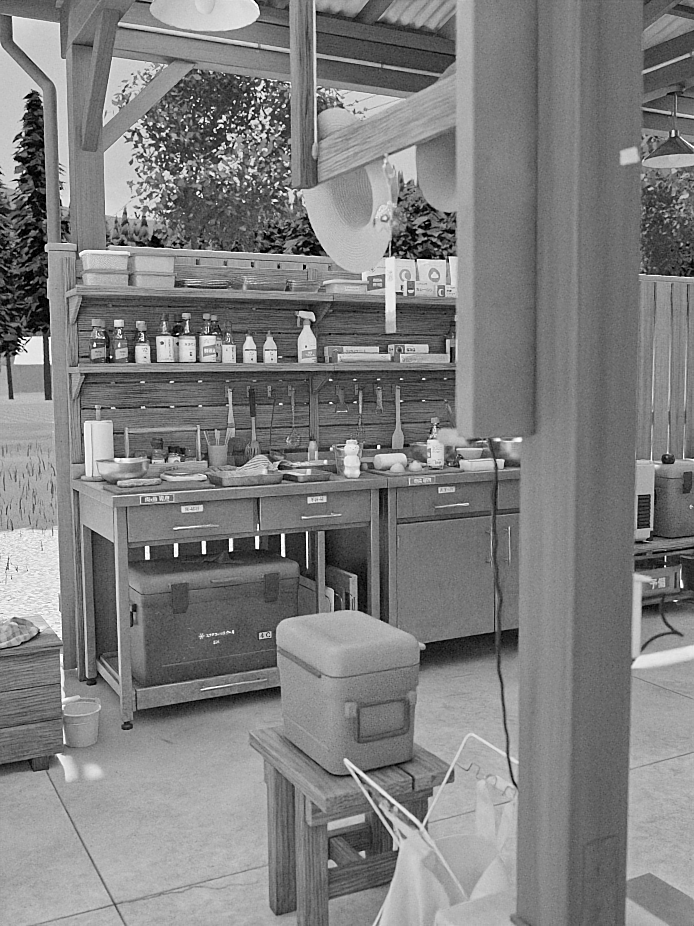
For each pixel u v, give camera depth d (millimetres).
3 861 2481
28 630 3091
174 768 3073
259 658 3674
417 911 1790
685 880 2357
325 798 1947
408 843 1762
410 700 2068
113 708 3636
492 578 4109
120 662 3389
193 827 2667
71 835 2623
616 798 1371
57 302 3847
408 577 3911
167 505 3417
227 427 4126
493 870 1823
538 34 1300
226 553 3735
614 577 1334
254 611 3644
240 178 15887
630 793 2855
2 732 2993
